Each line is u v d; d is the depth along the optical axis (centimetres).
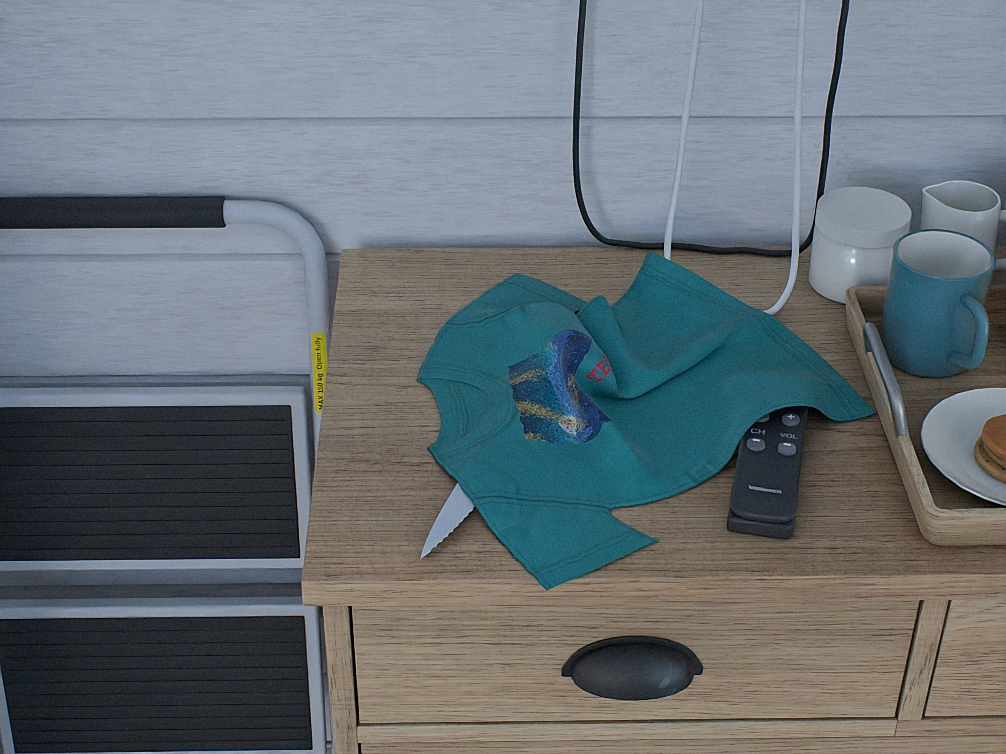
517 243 148.4
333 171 143.6
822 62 138.5
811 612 113.0
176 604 162.5
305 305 151.9
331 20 135.2
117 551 158.5
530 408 122.6
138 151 142.0
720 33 136.7
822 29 136.7
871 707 118.9
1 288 150.0
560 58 137.7
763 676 116.7
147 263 148.8
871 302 133.6
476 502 113.8
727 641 114.5
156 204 142.7
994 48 138.1
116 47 136.2
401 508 114.8
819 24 136.4
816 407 121.5
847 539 112.3
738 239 148.7
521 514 113.9
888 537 112.6
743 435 118.8
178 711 167.7
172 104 139.4
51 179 143.4
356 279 140.4
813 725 119.7
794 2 135.2
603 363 124.3
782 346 131.8
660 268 137.6
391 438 121.5
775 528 111.7
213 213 142.8
